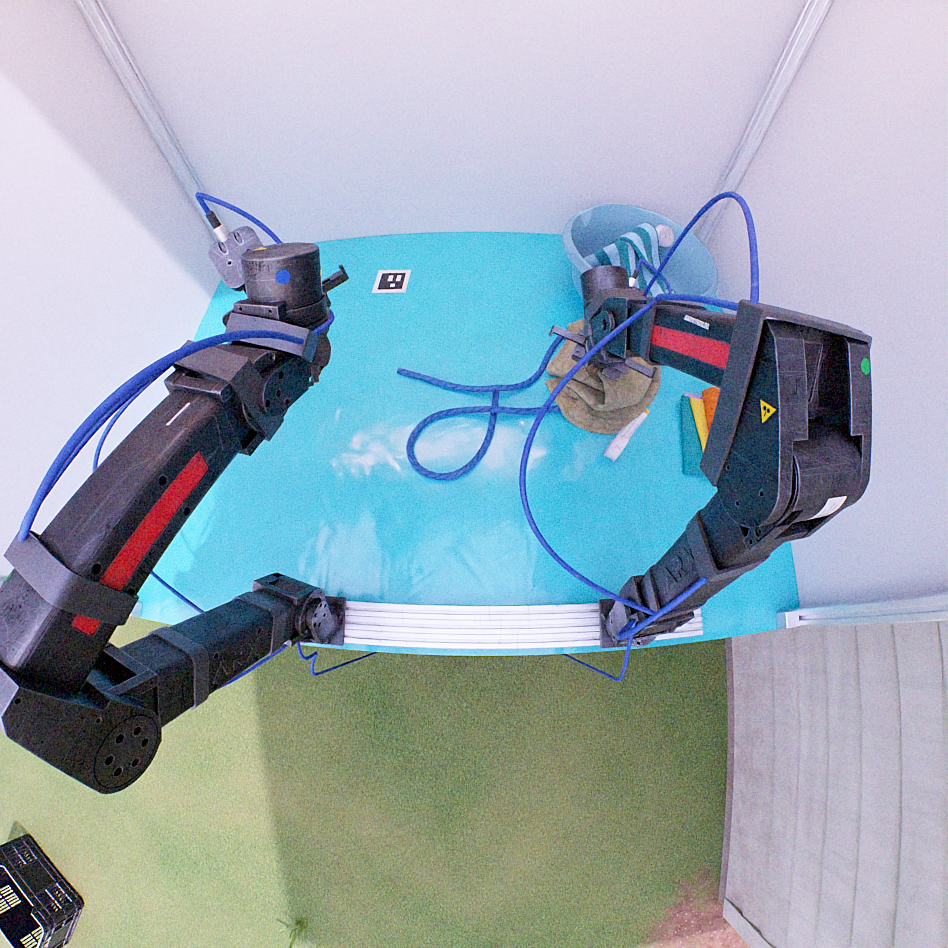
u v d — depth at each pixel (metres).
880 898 0.383
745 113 0.464
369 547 0.561
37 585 0.114
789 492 0.163
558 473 0.600
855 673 0.656
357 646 0.511
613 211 0.670
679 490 0.589
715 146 0.542
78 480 0.444
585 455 0.611
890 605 0.322
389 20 0.375
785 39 0.325
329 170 0.635
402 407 0.642
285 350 0.249
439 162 0.638
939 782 0.373
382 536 0.567
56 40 0.225
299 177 0.640
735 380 0.183
